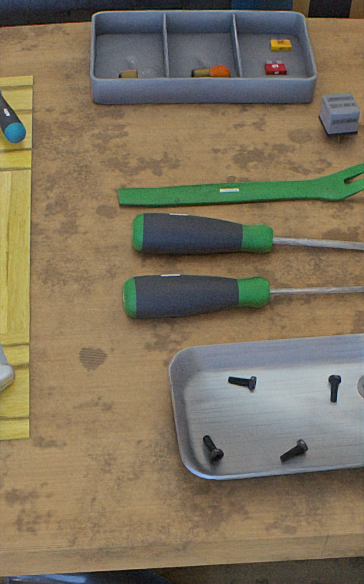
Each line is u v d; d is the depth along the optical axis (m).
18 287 0.774
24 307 0.765
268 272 0.787
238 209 0.817
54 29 0.926
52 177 0.831
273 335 0.759
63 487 0.700
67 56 0.906
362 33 0.931
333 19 0.940
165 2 0.998
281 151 0.849
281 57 0.904
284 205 0.820
